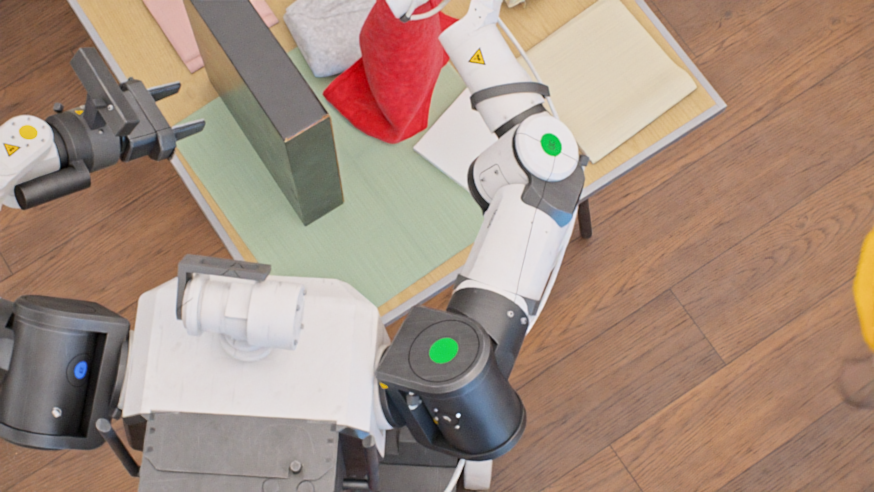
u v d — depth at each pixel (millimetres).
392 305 2168
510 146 1639
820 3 3176
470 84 1699
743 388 2900
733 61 3131
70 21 3174
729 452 2859
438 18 2252
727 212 3020
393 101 2182
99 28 2319
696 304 2957
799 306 2954
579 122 2253
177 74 2292
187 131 2017
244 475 1478
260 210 2217
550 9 2324
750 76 3120
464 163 2228
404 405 1553
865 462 2849
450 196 2222
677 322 2945
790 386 2900
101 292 2973
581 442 2868
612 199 3031
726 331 2938
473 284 1578
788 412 2883
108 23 2322
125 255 2999
